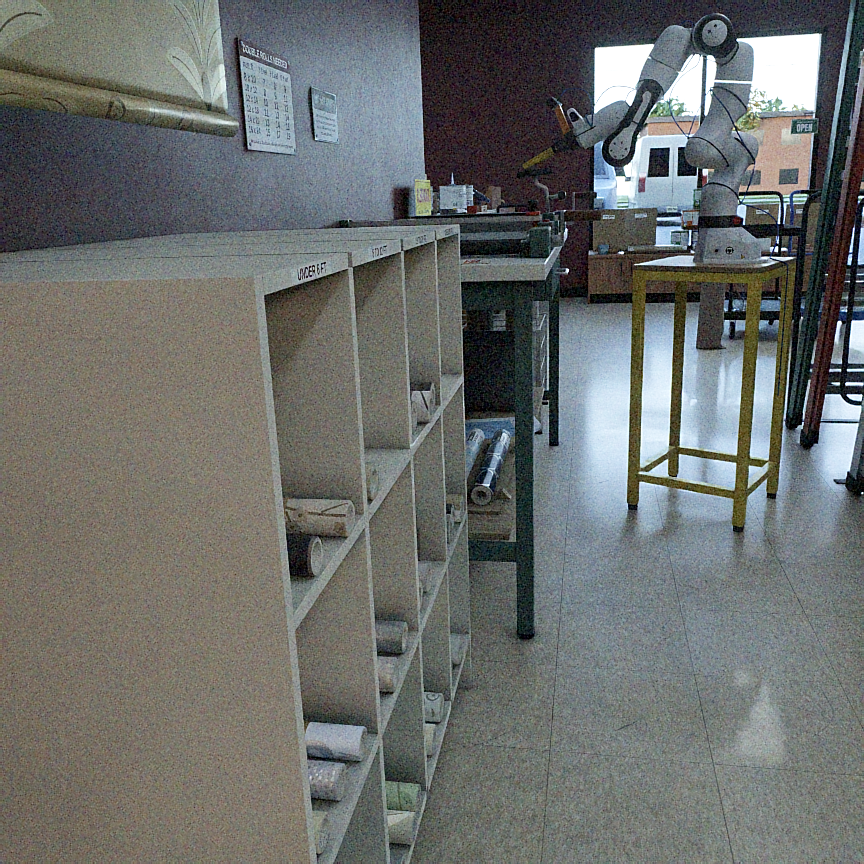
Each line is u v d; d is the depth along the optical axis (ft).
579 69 25.616
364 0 9.757
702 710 5.572
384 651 3.816
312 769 2.892
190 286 2.024
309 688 3.259
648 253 25.105
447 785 4.958
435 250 4.307
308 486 3.014
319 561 2.560
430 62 26.355
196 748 2.419
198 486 2.174
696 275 8.049
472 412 10.135
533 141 26.448
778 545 8.074
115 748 2.477
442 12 25.880
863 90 9.499
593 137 8.310
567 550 8.153
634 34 25.064
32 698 2.483
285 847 2.462
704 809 4.679
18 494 2.287
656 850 4.402
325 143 8.413
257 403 2.077
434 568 4.693
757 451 10.947
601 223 25.648
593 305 25.468
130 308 2.069
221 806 2.463
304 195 7.821
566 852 4.414
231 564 2.222
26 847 2.664
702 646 6.352
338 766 2.897
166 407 2.127
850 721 5.390
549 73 25.805
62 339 2.128
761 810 4.652
